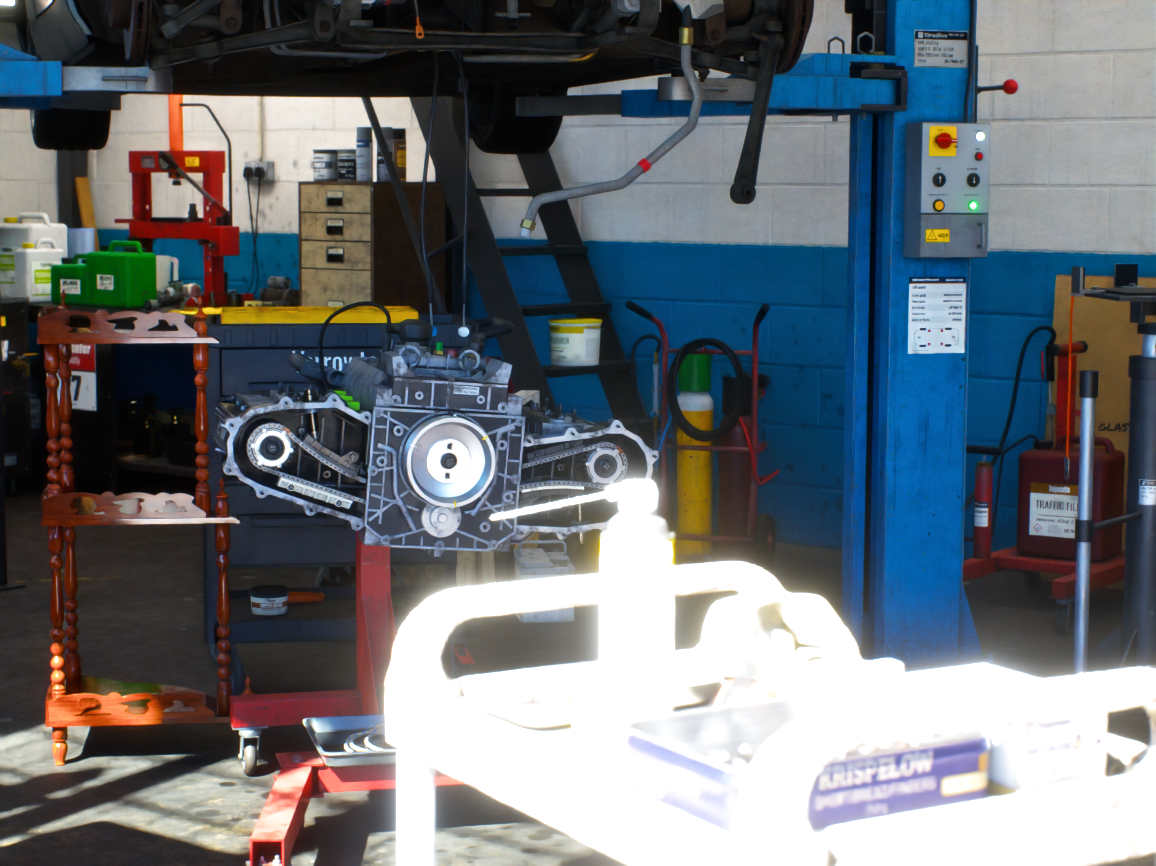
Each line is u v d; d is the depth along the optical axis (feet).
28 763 17.041
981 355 25.770
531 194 28.298
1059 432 24.093
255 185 32.774
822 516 27.274
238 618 19.496
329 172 29.268
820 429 27.200
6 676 20.023
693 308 28.185
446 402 13.907
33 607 23.260
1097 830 6.101
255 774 16.757
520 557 22.812
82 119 22.439
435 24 17.394
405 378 13.827
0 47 17.003
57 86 17.007
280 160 32.421
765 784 5.586
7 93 16.981
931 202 19.465
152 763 17.059
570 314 29.398
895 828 5.835
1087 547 16.569
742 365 27.803
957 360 20.078
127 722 16.951
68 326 17.714
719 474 26.267
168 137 33.828
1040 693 6.007
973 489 25.982
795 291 27.240
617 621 6.512
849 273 20.678
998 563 23.488
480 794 16.240
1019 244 25.359
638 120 28.461
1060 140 24.950
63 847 14.901
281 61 19.489
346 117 31.551
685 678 7.471
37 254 31.720
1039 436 25.412
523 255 27.639
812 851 5.600
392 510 13.885
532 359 27.154
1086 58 24.677
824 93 18.923
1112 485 23.215
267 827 13.345
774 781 5.574
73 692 17.833
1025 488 23.386
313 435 13.844
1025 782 6.181
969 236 19.590
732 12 16.753
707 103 21.203
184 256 33.830
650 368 28.675
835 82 18.964
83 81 17.061
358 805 15.938
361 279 28.816
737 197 16.465
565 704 6.929
